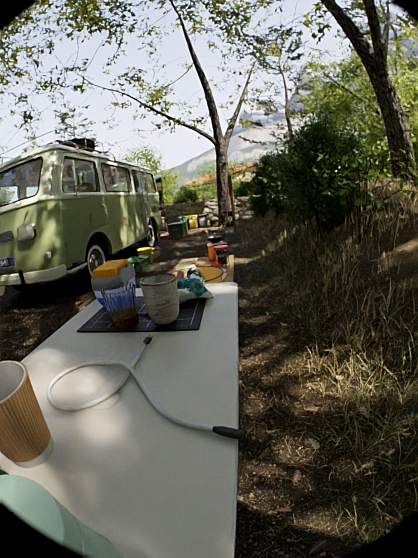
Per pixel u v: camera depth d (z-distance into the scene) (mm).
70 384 372
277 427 977
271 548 450
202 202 9131
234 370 393
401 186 1895
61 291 3305
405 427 666
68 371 401
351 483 589
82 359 449
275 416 1043
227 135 8102
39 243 2313
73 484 189
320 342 1391
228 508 172
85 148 3291
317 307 1707
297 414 1013
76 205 2754
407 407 730
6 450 177
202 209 9188
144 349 478
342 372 1099
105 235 3470
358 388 881
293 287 2233
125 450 248
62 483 187
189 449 250
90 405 317
